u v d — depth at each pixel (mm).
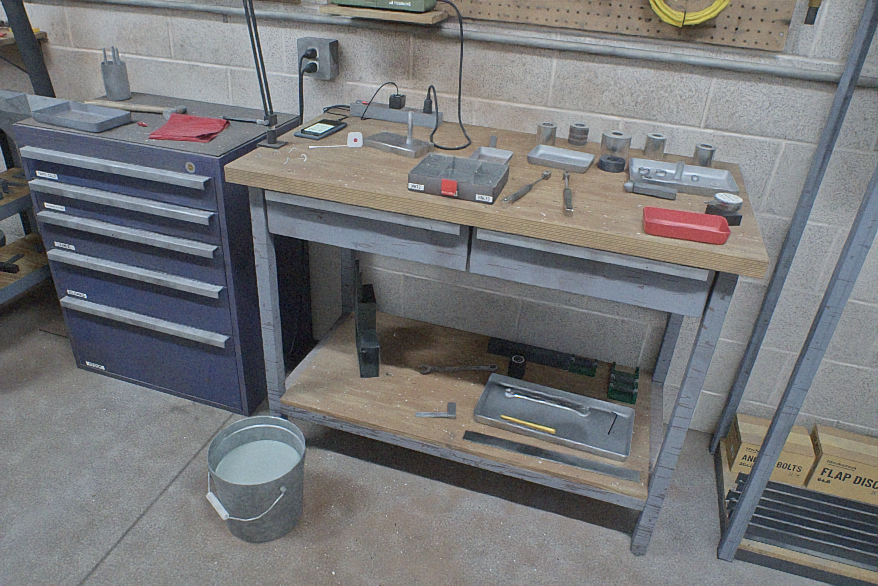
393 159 1541
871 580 1563
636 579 1597
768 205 1704
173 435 1944
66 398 2058
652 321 1965
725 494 1780
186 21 1976
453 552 1640
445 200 1334
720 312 1279
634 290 1315
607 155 1584
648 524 1593
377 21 1771
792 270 1763
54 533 1614
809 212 1605
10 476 1765
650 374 1983
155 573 1536
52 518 1653
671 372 2026
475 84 1795
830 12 1462
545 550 1660
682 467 1946
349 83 1909
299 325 2263
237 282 1812
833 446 1767
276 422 1707
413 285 2174
